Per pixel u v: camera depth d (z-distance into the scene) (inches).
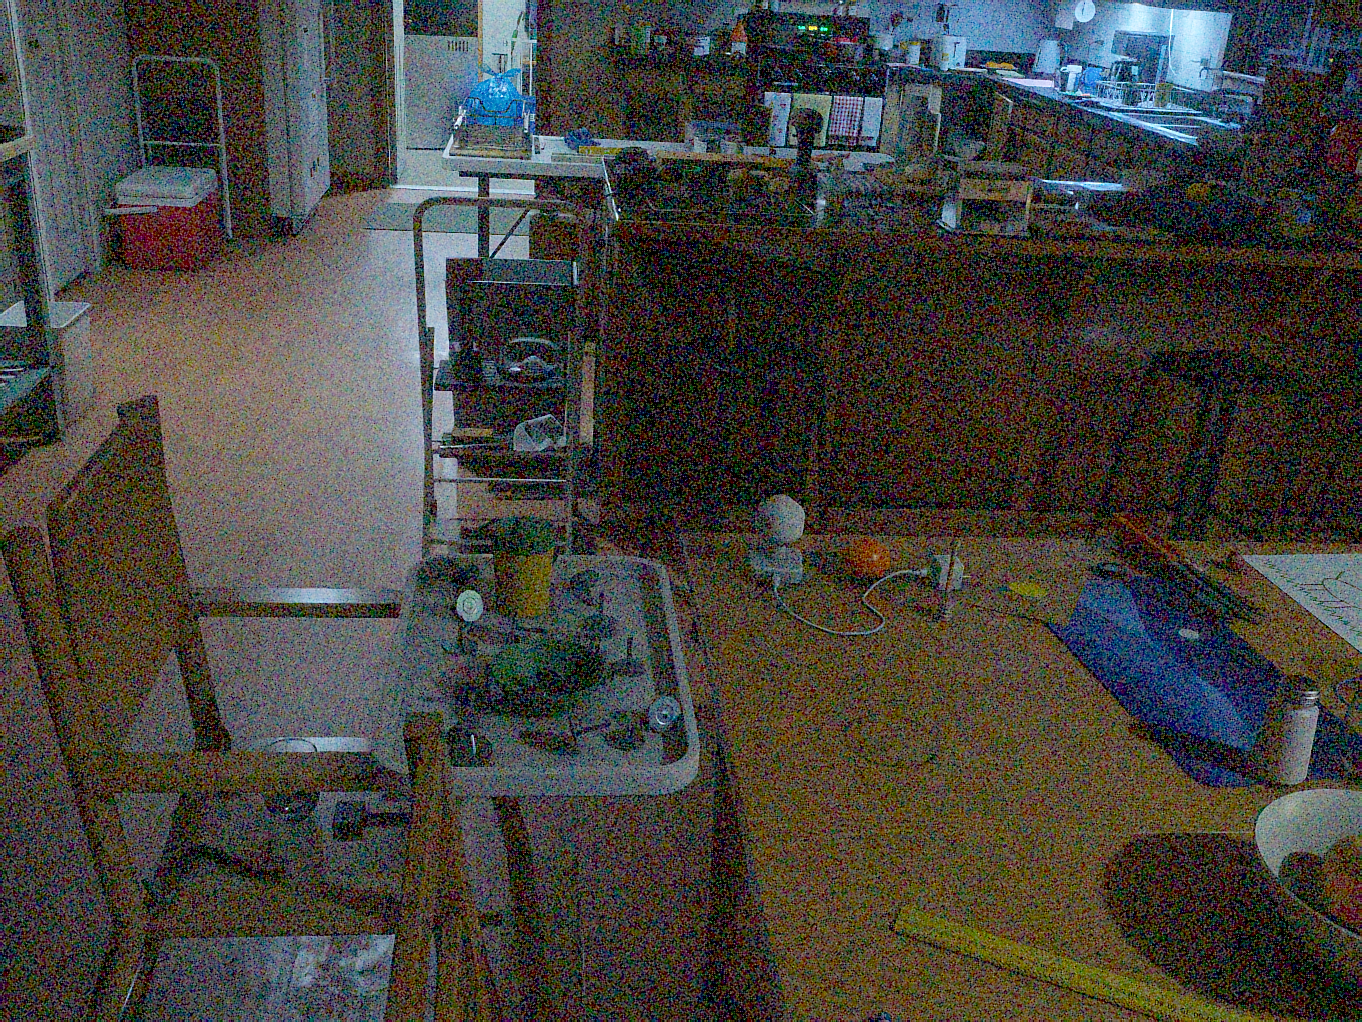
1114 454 146.21
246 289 226.74
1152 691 59.35
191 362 188.47
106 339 195.86
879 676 59.25
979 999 41.21
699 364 119.02
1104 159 236.57
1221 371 124.58
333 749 64.97
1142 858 48.29
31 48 202.91
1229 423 146.03
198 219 235.28
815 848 47.62
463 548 137.79
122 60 242.57
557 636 59.78
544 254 208.28
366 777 49.97
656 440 140.24
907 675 59.49
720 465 117.57
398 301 225.81
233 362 189.67
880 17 315.67
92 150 227.25
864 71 295.45
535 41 397.22
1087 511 148.70
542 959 64.27
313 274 239.14
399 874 56.76
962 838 48.71
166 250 233.70
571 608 62.34
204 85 250.06
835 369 138.60
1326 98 210.40
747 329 136.20
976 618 65.08
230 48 247.87
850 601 65.92
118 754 50.19
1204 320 140.73
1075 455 145.80
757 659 59.96
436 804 36.73
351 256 253.72
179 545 61.10
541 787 49.02
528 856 71.39
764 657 60.17
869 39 317.48
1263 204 137.56
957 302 137.22
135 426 54.22
